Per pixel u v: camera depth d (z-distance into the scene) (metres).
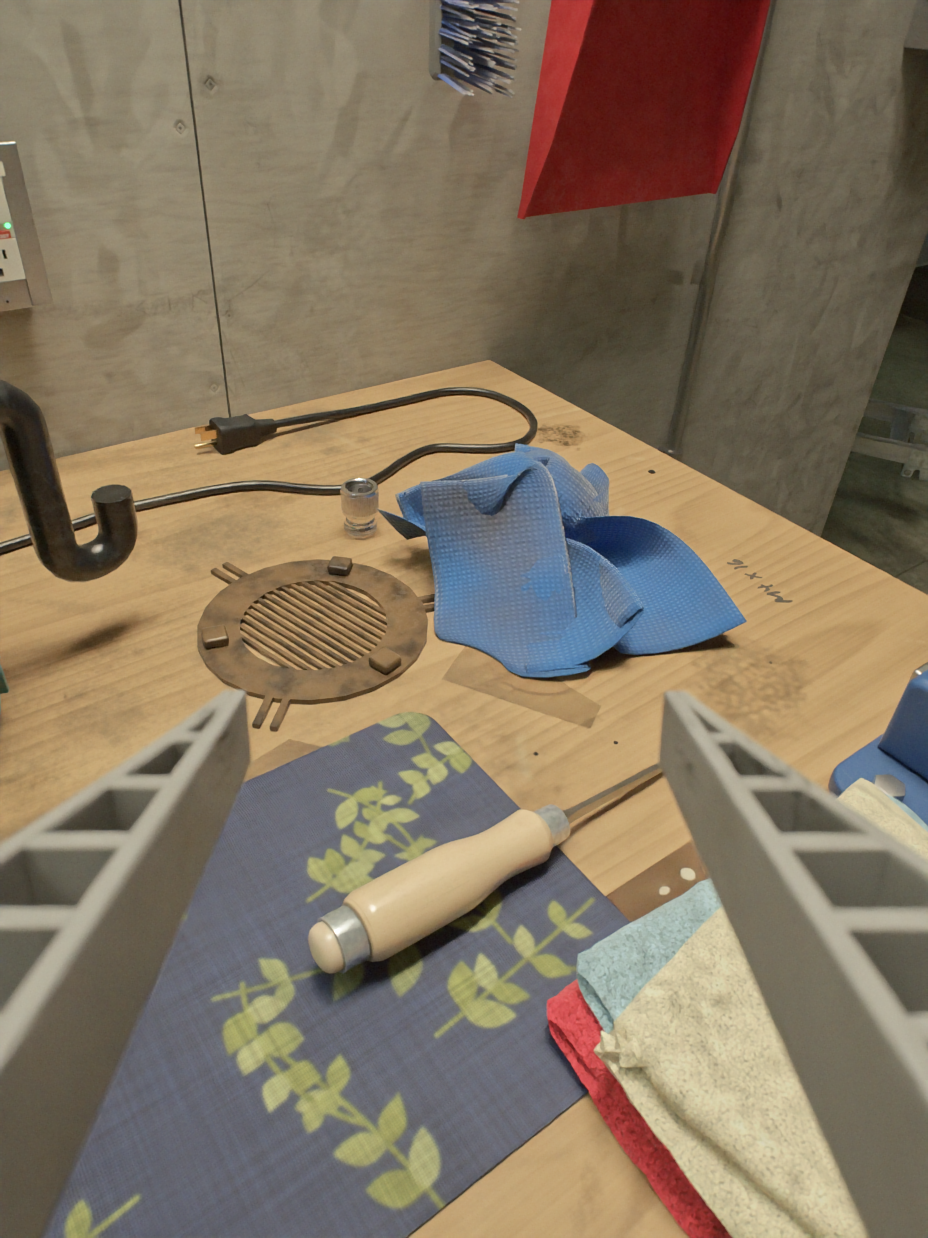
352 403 0.892
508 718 0.533
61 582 0.624
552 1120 0.348
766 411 1.413
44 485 0.485
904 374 3.521
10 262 0.631
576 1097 0.355
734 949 0.360
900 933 0.088
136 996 0.100
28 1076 0.075
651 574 0.643
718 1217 0.297
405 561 0.665
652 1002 0.333
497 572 0.602
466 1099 0.352
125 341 0.758
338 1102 0.349
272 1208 0.319
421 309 0.921
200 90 0.692
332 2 0.715
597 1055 0.332
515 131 0.877
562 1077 0.361
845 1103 0.081
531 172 0.844
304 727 0.519
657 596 0.627
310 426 0.845
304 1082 0.355
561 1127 0.347
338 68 0.745
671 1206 0.323
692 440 1.334
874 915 0.090
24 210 0.621
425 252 0.888
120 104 0.664
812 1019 0.089
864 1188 0.078
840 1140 0.082
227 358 0.822
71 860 0.103
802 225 1.221
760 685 0.568
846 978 0.081
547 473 0.611
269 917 0.414
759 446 1.456
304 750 0.504
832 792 0.488
